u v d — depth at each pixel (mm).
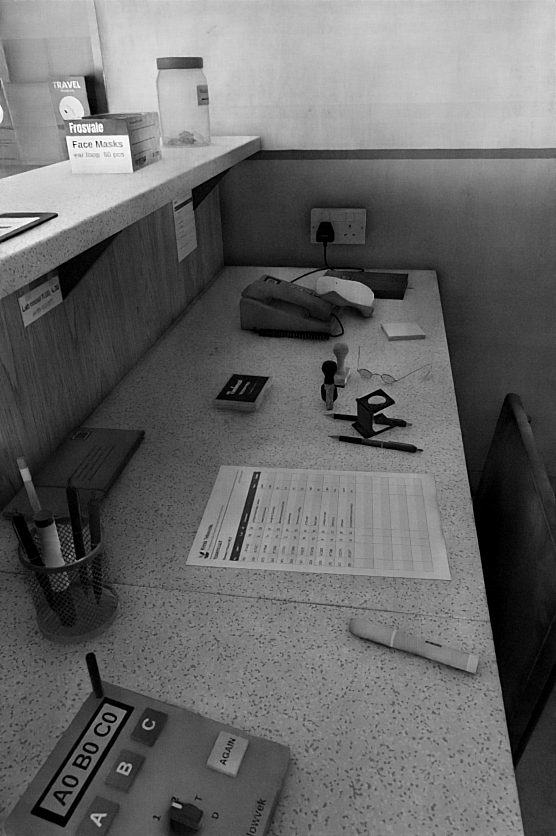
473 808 487
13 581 718
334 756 526
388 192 1706
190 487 873
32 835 442
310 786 505
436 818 481
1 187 997
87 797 466
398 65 1565
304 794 499
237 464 921
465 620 652
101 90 1698
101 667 611
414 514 808
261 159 1719
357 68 1582
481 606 669
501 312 1808
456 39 1521
